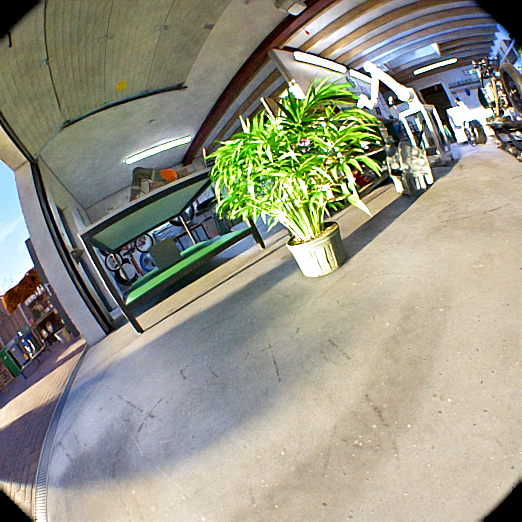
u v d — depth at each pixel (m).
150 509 0.187
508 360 0.160
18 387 1.444
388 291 0.589
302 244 0.863
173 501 0.217
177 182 1.440
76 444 0.397
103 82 1.176
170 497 0.227
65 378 1.090
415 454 0.169
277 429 0.357
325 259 0.875
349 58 2.437
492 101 0.757
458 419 0.166
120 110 1.955
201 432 0.411
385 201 1.478
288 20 1.360
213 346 0.789
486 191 0.690
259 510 0.184
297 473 0.243
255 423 0.393
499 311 0.254
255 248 2.060
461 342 0.287
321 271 0.903
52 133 1.202
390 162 1.452
